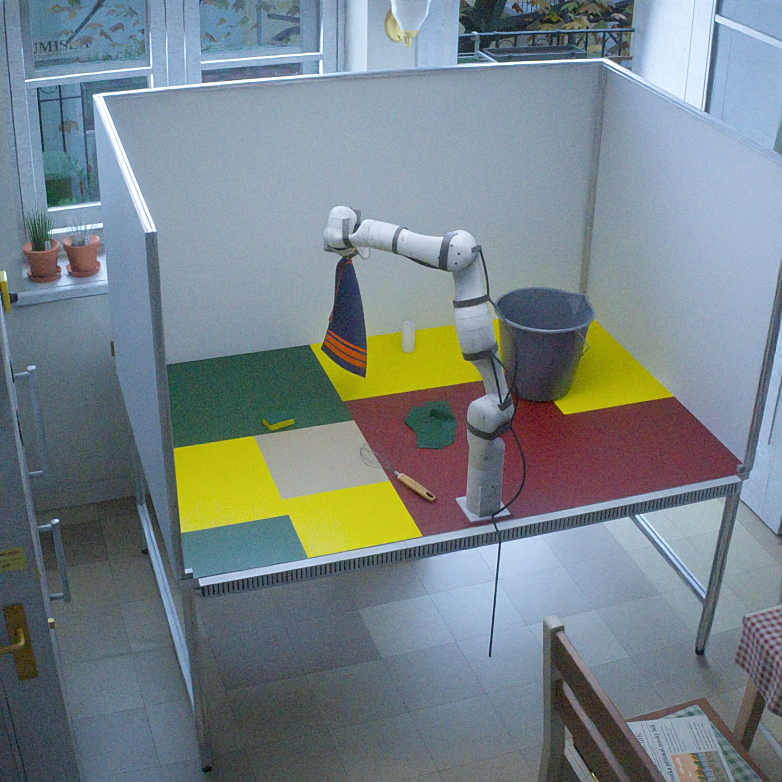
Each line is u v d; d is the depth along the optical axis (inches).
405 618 153.08
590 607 155.51
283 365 152.21
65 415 165.32
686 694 141.32
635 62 187.33
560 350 140.52
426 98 145.56
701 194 134.57
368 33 153.05
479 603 155.95
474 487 123.23
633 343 155.85
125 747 131.92
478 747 133.73
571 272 165.21
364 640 149.25
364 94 142.70
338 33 161.76
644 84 140.97
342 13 160.50
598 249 161.25
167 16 152.86
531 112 151.12
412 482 128.78
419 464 133.29
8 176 146.18
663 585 159.60
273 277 150.80
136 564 161.07
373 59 155.08
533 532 125.20
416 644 148.81
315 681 142.60
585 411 144.02
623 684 142.90
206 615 152.48
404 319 160.14
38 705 91.85
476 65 145.16
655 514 173.87
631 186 149.85
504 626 152.06
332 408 143.31
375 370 151.60
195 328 150.68
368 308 157.52
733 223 129.29
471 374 151.26
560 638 100.40
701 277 137.47
